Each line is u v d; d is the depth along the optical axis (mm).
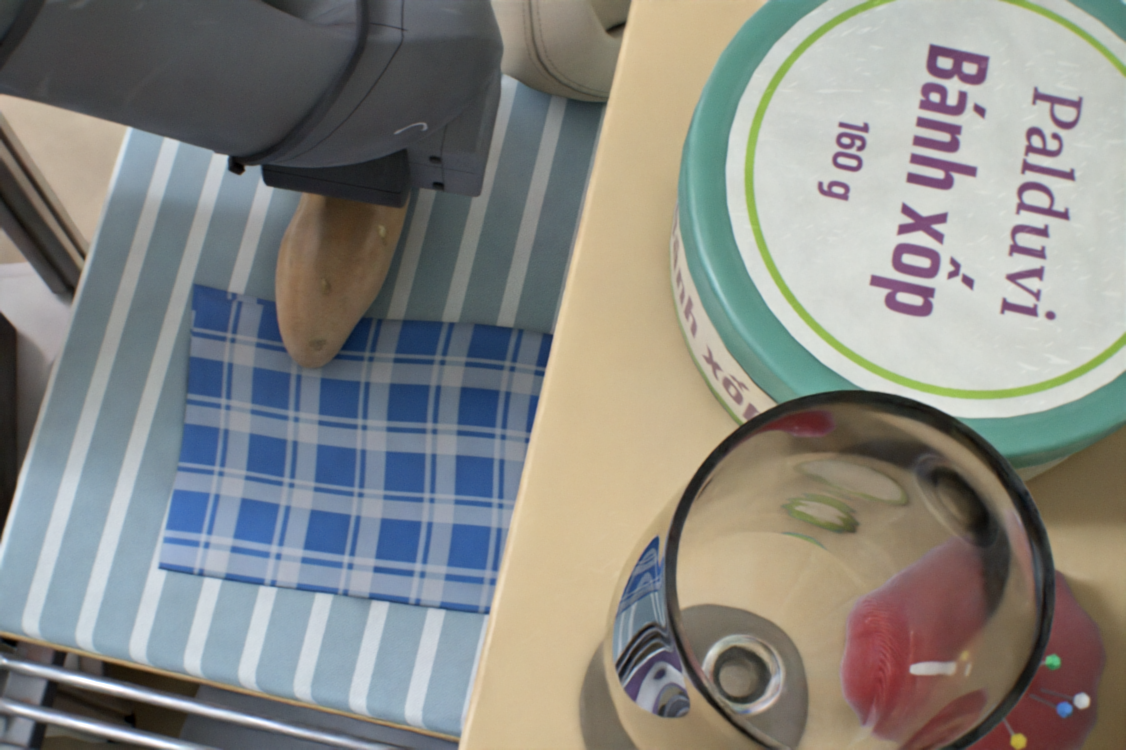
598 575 454
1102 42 426
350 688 911
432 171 883
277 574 924
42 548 927
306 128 655
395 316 964
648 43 493
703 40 494
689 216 413
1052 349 405
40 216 1473
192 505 932
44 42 586
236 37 616
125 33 595
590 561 455
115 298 964
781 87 421
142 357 955
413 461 941
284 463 939
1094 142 419
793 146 417
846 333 406
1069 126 420
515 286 970
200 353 954
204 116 638
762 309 407
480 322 964
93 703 1555
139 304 963
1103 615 453
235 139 659
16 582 922
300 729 927
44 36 583
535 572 454
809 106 420
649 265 476
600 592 452
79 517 931
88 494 935
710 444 463
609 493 459
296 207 980
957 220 413
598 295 473
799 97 421
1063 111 421
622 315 472
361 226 922
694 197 413
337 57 642
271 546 928
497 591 453
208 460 938
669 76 491
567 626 450
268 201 980
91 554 926
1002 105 421
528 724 443
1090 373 404
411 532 931
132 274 968
